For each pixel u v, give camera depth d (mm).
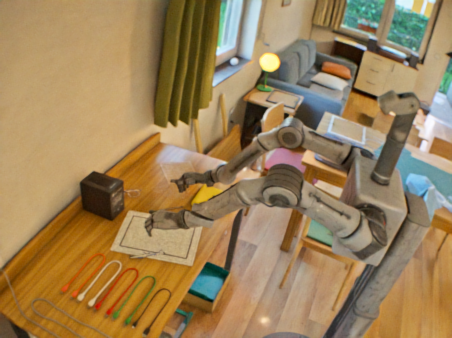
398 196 1047
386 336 2257
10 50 887
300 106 3571
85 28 1150
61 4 976
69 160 1428
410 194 1172
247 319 2233
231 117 3277
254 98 3220
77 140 1424
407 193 1172
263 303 2333
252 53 3123
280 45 3961
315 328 2245
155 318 1255
